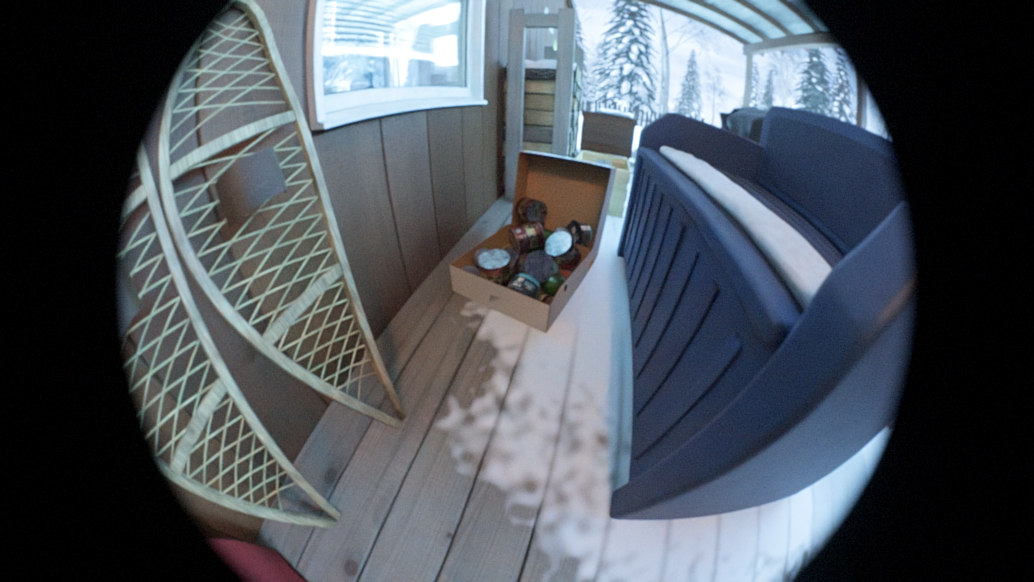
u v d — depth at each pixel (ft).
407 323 2.596
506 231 3.622
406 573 0.871
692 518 1.104
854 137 0.555
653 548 0.997
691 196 1.221
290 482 1.144
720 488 0.607
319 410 1.665
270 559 0.468
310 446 1.442
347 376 2.022
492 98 3.889
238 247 0.921
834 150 0.876
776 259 0.634
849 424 0.265
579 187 3.307
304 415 1.495
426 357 2.282
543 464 1.582
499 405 1.957
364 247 2.065
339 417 1.706
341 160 1.569
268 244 1.138
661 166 1.822
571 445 1.695
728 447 0.538
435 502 1.322
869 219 0.603
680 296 1.370
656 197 2.157
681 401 1.072
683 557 0.875
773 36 3.454
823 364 0.278
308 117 1.184
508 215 4.702
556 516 1.279
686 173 1.606
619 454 1.612
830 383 0.244
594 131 9.594
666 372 1.321
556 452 1.652
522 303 2.512
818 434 0.320
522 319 2.632
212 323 0.772
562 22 2.903
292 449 1.313
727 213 1.052
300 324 1.481
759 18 3.017
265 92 0.750
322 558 0.760
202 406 0.492
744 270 0.677
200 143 0.482
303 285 1.479
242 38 0.367
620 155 9.875
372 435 1.644
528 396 2.022
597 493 1.390
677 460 0.809
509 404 1.962
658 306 1.765
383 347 2.331
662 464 0.919
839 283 0.268
